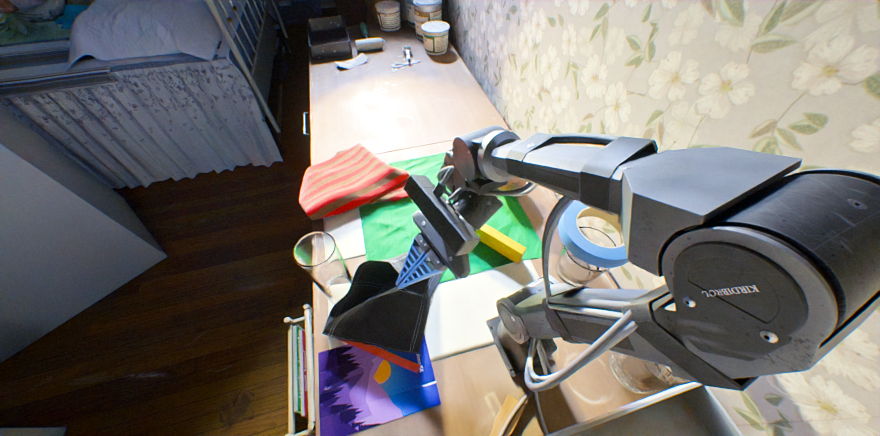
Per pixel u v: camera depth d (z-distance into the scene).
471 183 0.387
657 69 0.425
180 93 1.526
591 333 0.261
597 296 0.275
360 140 0.820
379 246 0.609
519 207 0.671
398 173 0.697
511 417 0.426
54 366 1.211
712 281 0.134
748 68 0.325
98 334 1.287
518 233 0.628
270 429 1.081
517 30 0.758
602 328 0.244
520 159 0.266
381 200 0.673
